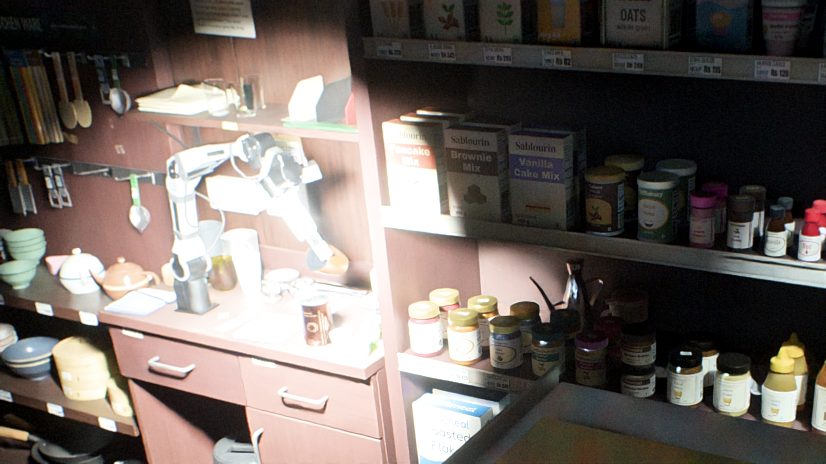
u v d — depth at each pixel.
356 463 2.588
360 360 2.435
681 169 2.002
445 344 2.452
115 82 2.892
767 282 2.306
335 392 2.512
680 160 2.059
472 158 2.089
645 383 2.141
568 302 2.439
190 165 2.473
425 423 2.471
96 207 3.244
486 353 2.399
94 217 3.270
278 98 2.745
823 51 1.710
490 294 2.680
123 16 2.848
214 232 2.931
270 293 2.762
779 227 1.856
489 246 2.616
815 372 2.218
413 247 2.374
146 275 3.031
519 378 2.259
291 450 2.684
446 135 2.094
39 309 3.049
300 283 2.824
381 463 2.545
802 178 2.168
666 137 2.270
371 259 2.835
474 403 2.449
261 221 2.967
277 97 2.745
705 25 1.823
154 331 2.695
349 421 2.533
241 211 2.927
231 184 2.899
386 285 2.324
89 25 2.916
